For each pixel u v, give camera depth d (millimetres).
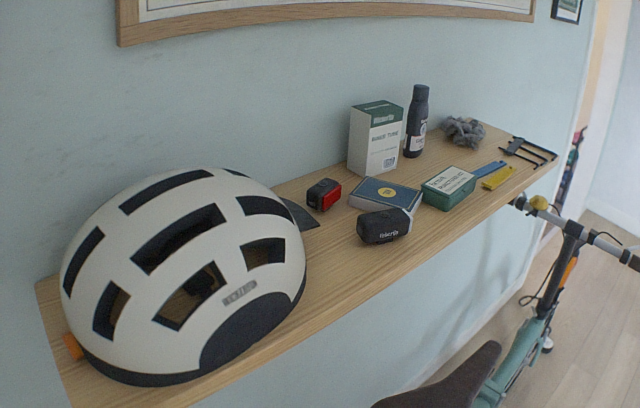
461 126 785
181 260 315
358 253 496
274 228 386
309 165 654
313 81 584
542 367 1686
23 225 370
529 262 2036
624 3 1875
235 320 342
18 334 404
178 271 312
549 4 1025
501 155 765
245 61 494
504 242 1582
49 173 375
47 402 467
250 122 542
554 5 1030
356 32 595
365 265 478
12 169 338
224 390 755
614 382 1559
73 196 408
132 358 298
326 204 547
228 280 335
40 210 381
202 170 398
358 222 501
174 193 347
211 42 449
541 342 1220
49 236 401
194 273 319
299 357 888
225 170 422
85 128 387
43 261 405
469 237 1271
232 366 350
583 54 1439
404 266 487
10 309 386
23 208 364
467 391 548
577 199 2660
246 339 360
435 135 822
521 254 1892
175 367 315
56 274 420
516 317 1964
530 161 749
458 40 782
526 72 1078
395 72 695
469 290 1523
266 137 572
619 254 789
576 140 2749
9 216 353
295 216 490
